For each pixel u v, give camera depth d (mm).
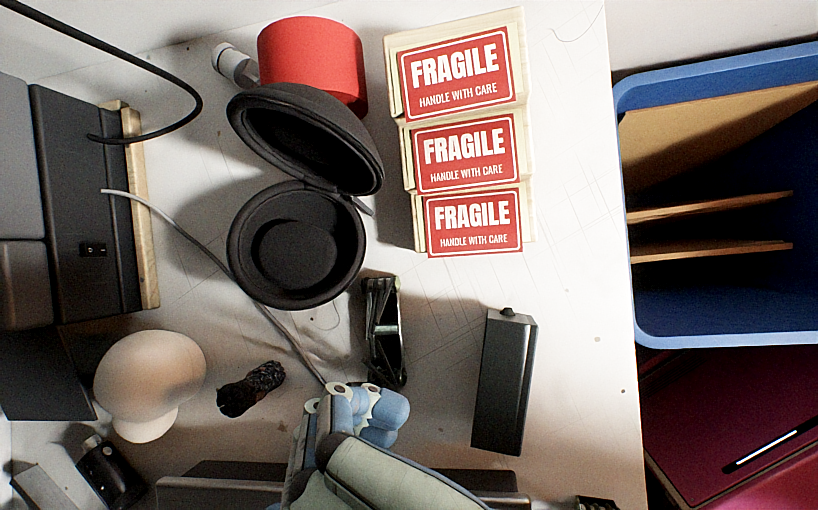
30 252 297
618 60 509
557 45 301
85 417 370
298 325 359
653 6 393
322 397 144
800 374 632
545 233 308
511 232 291
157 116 386
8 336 359
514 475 304
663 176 933
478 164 273
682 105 577
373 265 341
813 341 470
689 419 712
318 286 321
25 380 371
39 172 313
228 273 370
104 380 317
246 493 312
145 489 395
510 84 246
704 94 554
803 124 658
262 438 373
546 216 308
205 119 374
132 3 318
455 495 102
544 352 312
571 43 299
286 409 366
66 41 359
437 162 280
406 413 155
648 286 886
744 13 424
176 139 382
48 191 314
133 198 361
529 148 267
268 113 250
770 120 650
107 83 398
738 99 568
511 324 274
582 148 300
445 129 278
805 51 461
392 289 320
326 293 304
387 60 264
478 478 303
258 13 345
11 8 182
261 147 295
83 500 427
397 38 262
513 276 315
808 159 655
